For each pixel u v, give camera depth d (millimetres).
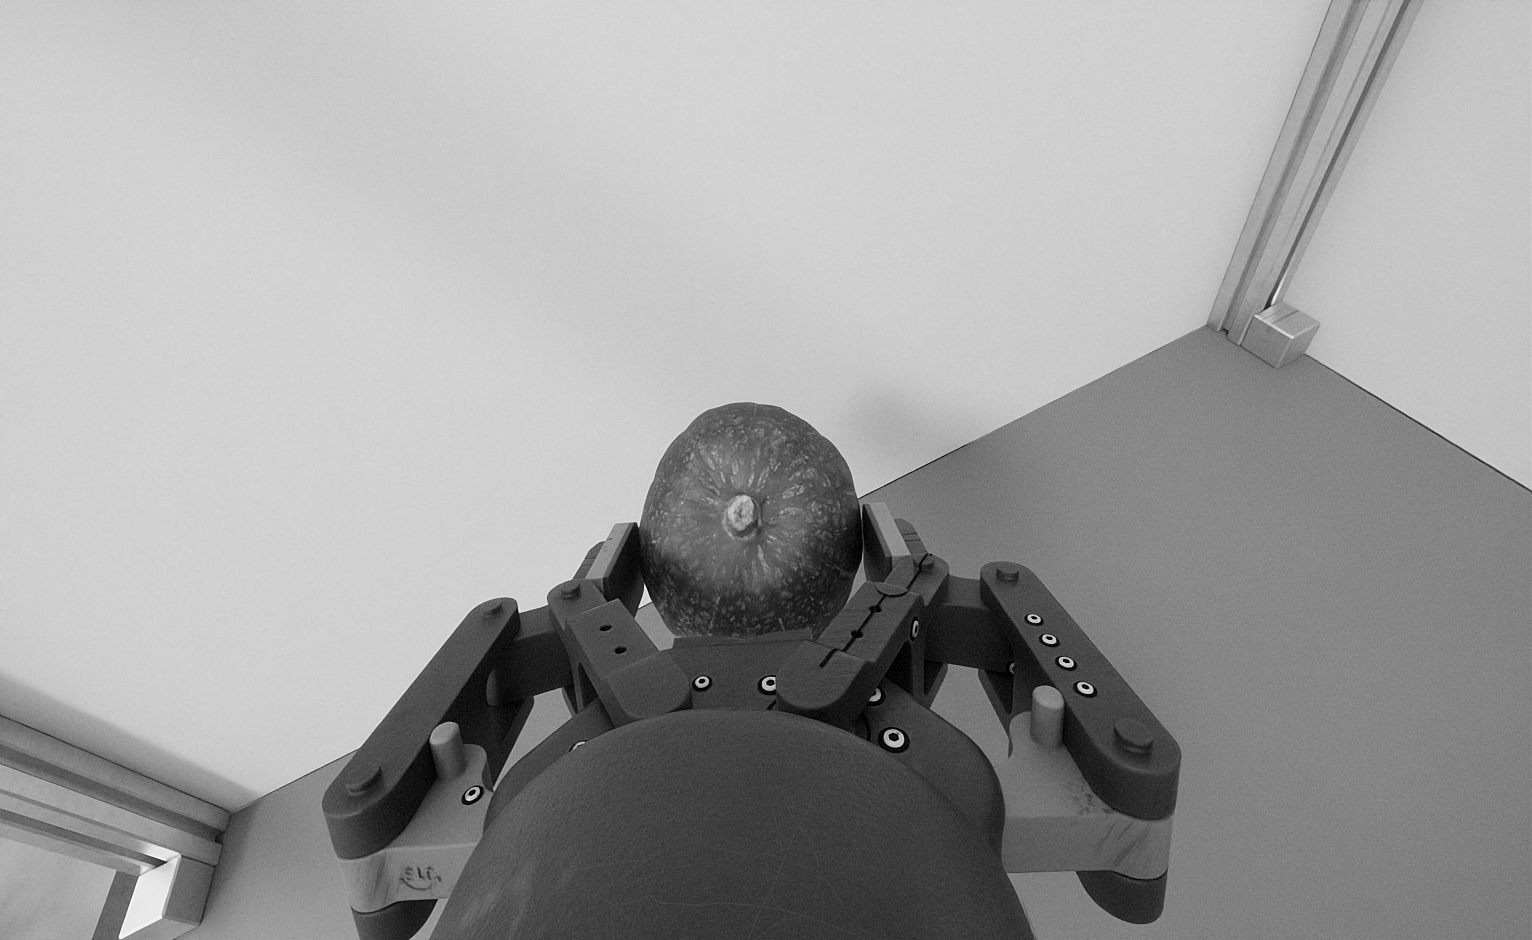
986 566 137
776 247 407
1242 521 500
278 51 264
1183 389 598
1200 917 355
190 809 502
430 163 308
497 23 285
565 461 447
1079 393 624
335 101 280
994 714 450
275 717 491
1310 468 516
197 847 497
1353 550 466
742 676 111
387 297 337
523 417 412
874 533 164
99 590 376
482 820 95
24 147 253
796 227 403
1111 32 403
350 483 395
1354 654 422
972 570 526
